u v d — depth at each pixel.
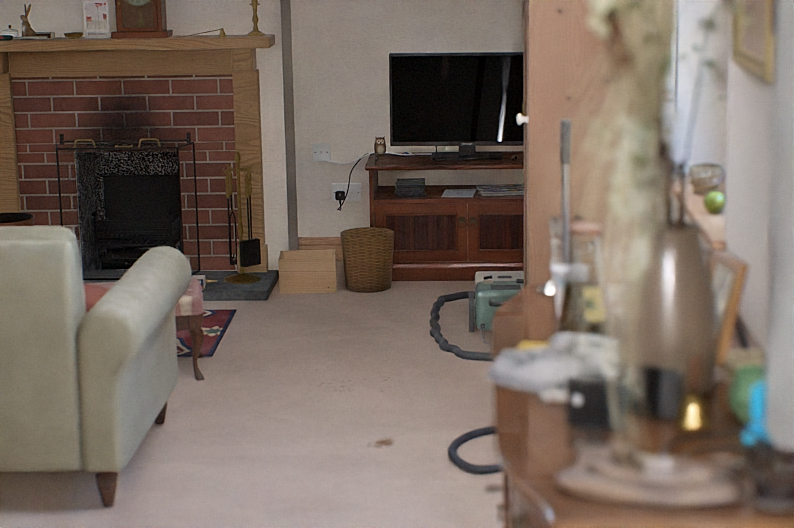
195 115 7.442
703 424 2.672
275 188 7.522
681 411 2.685
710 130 4.733
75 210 7.567
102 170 7.879
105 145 7.491
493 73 7.472
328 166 7.893
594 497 2.364
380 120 7.831
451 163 7.437
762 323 3.325
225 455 5.148
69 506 4.728
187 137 7.463
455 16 7.705
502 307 3.512
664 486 2.342
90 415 4.610
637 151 2.240
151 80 7.416
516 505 2.581
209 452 5.179
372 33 7.741
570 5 5.174
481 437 5.277
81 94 7.446
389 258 7.309
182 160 7.491
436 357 6.228
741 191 3.577
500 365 3.009
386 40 7.745
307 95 7.821
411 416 5.509
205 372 6.083
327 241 7.957
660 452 2.563
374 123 7.836
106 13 7.263
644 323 2.807
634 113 2.284
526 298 3.589
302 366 6.139
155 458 5.132
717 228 3.946
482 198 7.437
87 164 7.727
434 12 7.706
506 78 7.474
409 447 5.192
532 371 2.945
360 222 7.946
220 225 7.550
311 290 7.313
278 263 7.283
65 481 4.938
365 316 6.877
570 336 3.098
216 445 5.246
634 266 2.332
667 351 2.798
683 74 4.701
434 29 7.723
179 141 7.472
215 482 4.905
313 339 6.523
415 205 7.446
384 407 5.614
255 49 7.358
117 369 4.576
